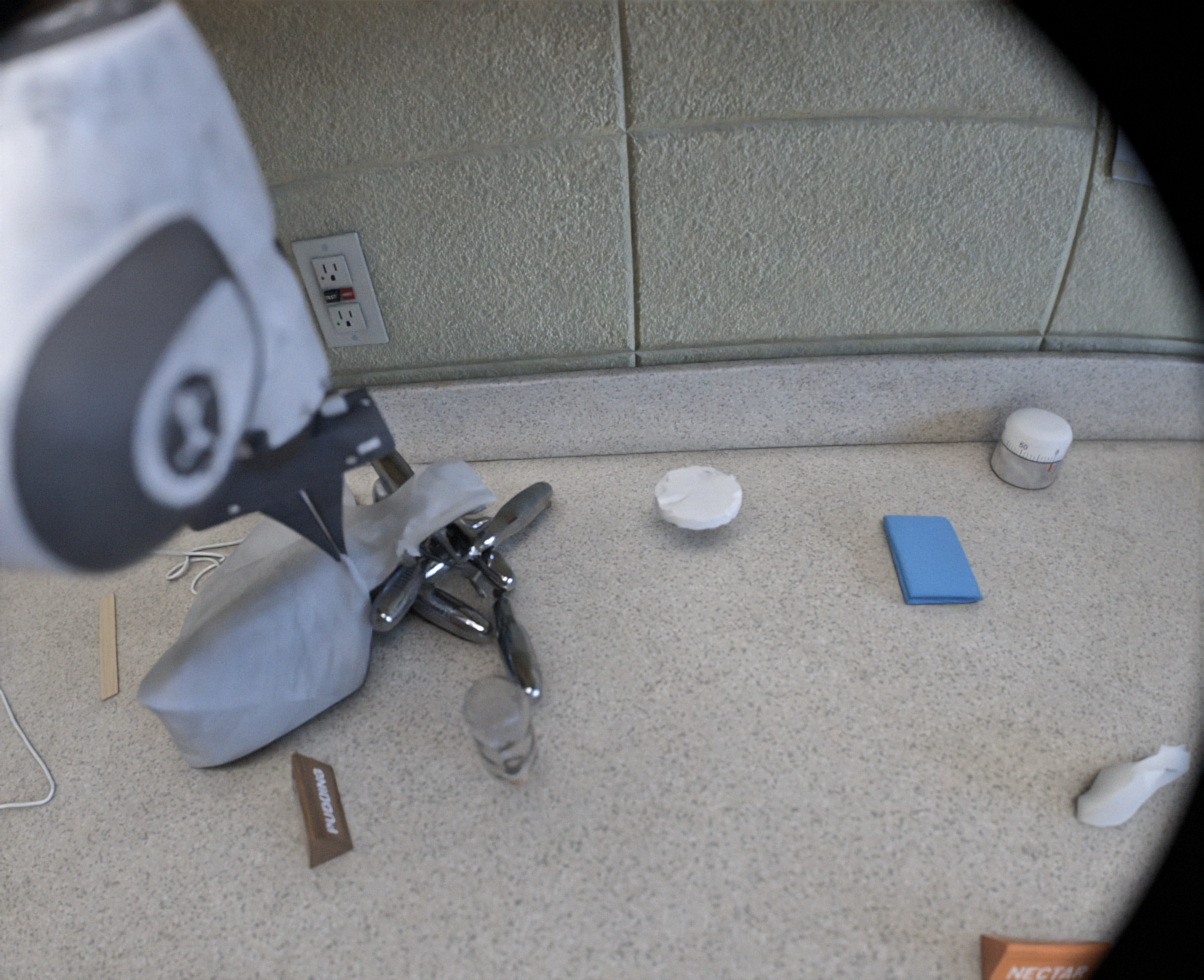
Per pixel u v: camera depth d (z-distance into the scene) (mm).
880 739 420
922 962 317
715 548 575
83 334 141
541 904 379
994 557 516
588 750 450
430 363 670
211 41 472
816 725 436
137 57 146
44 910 406
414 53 471
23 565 159
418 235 576
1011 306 543
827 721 437
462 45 463
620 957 350
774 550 562
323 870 412
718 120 479
